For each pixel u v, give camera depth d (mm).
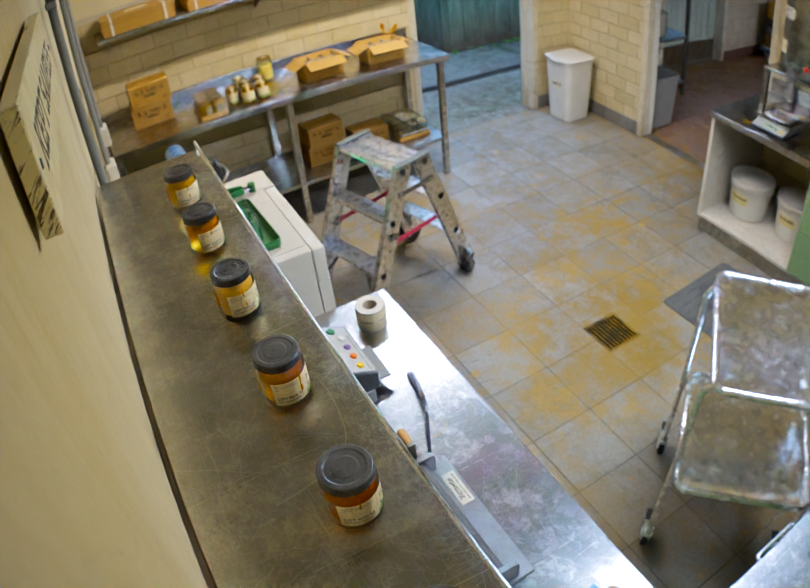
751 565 1915
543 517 1305
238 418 670
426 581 508
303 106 4020
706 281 3147
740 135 3273
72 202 705
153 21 3026
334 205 3118
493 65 5849
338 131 3850
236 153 3964
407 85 4239
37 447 229
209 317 807
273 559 534
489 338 2994
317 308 1949
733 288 1758
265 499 586
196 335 782
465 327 3068
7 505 168
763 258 3137
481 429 1515
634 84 4317
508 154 4389
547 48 4704
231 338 772
